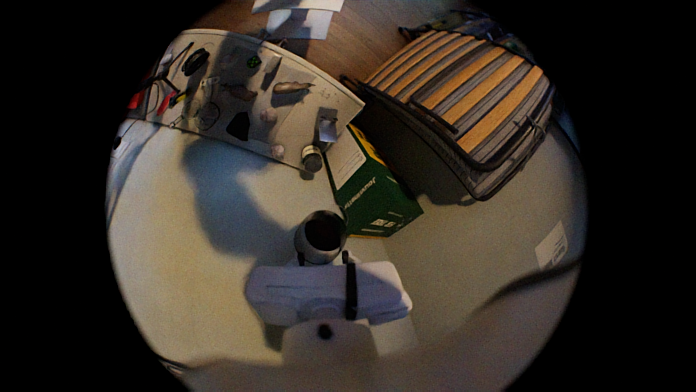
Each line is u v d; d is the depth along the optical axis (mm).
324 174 811
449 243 550
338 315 153
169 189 206
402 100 460
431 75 371
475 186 385
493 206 430
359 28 556
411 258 663
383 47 723
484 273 400
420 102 419
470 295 414
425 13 326
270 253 368
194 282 179
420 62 430
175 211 208
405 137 825
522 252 287
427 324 499
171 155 230
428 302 538
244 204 389
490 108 232
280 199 503
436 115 335
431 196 657
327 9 188
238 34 128
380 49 739
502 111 193
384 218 552
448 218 577
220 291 217
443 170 630
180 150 264
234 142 438
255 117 400
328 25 499
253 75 278
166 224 174
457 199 560
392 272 187
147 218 124
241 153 477
